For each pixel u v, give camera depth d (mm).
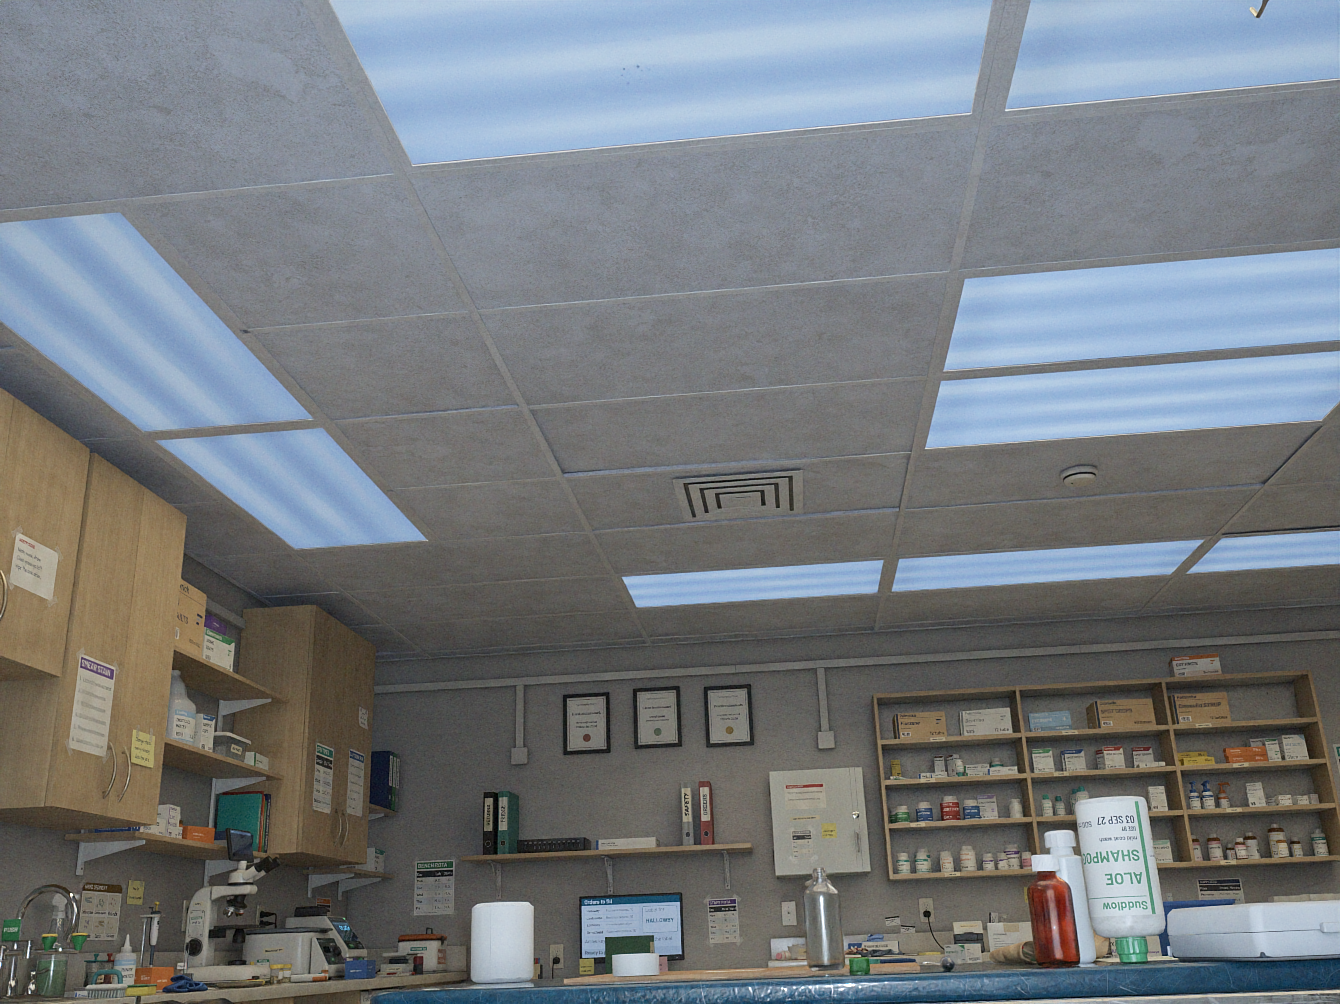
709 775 6541
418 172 2643
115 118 2450
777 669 6664
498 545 5074
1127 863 1361
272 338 3332
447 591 5680
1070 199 2840
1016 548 5361
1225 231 2994
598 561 5331
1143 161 2710
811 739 6548
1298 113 2570
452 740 6741
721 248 2984
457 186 2705
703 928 6293
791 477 4447
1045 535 5218
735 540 5126
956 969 1395
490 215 2816
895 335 3446
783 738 6565
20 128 2468
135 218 2768
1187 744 6341
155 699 4034
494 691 6807
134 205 2720
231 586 5400
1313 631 6470
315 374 3548
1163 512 4989
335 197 2727
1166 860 6059
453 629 6342
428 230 2854
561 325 3320
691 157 2637
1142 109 2531
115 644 3817
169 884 4698
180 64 2311
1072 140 2629
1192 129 2608
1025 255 3066
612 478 4410
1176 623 6555
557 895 6418
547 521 4816
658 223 2872
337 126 2499
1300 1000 1170
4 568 3298
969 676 6573
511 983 1548
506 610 6029
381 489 4410
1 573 3266
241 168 2618
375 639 6496
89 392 3587
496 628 6355
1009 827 6296
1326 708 6338
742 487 4491
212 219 2790
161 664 4088
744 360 3558
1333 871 6084
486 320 3279
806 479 4510
